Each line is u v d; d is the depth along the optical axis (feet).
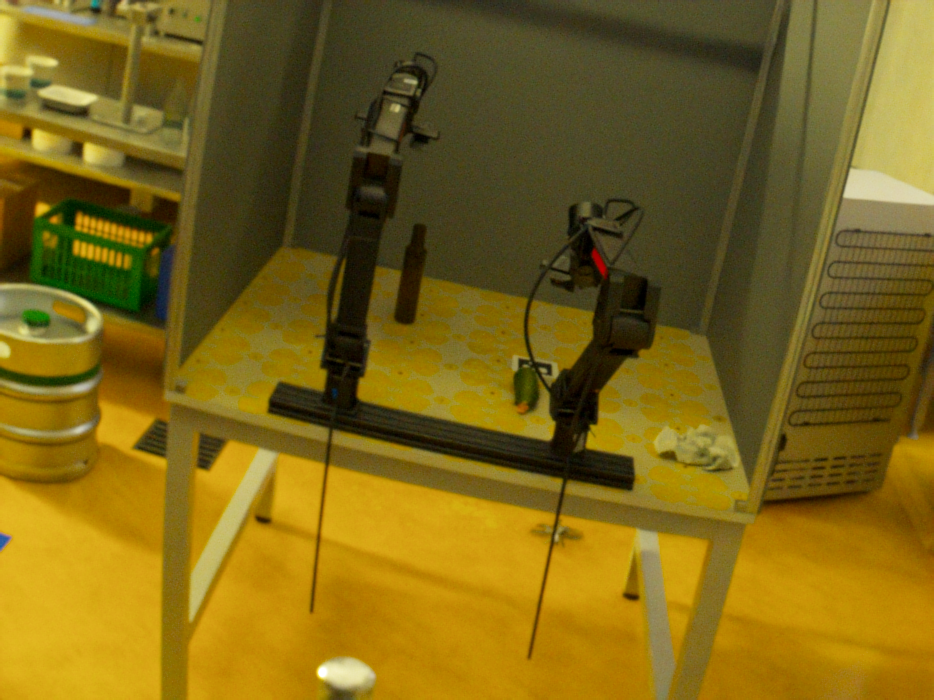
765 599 11.180
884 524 13.414
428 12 9.914
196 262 7.167
